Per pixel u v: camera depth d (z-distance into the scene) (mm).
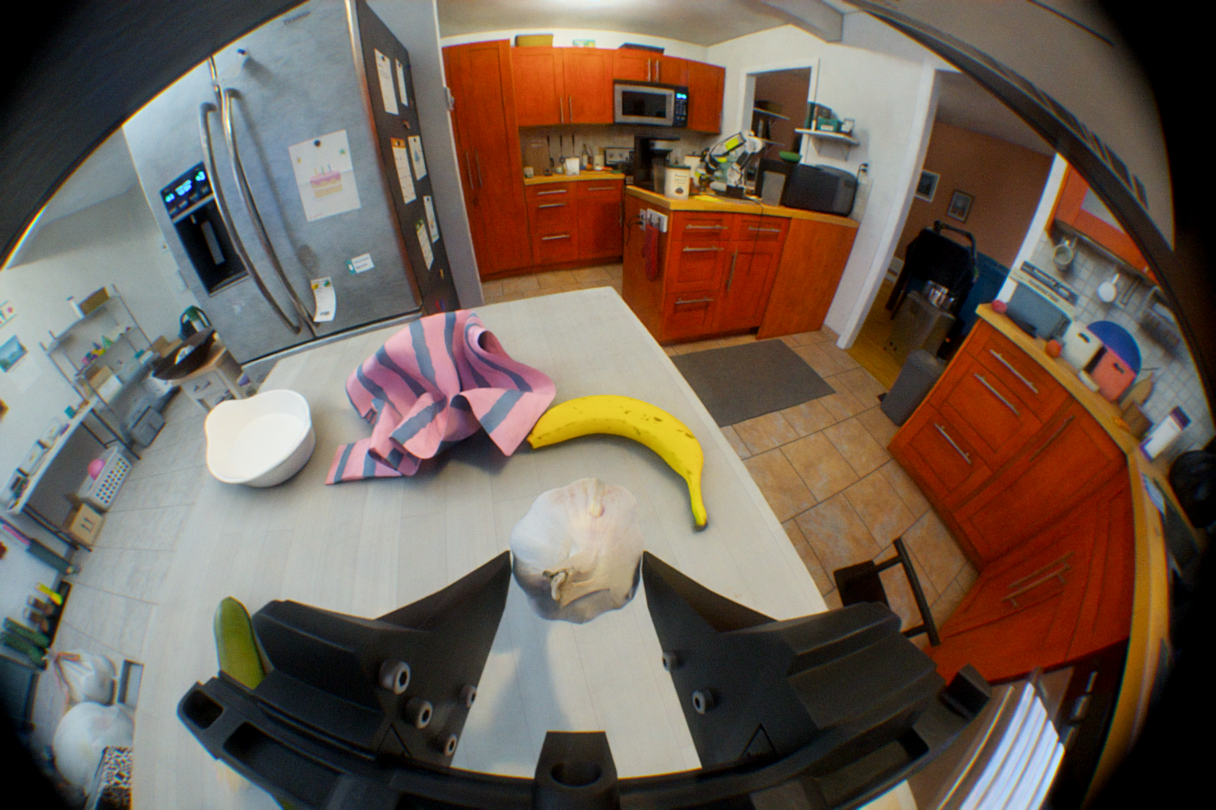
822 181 1319
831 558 923
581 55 1783
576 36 1832
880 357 1847
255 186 539
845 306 1820
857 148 1262
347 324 944
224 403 289
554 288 2670
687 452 245
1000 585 411
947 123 1486
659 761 108
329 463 274
